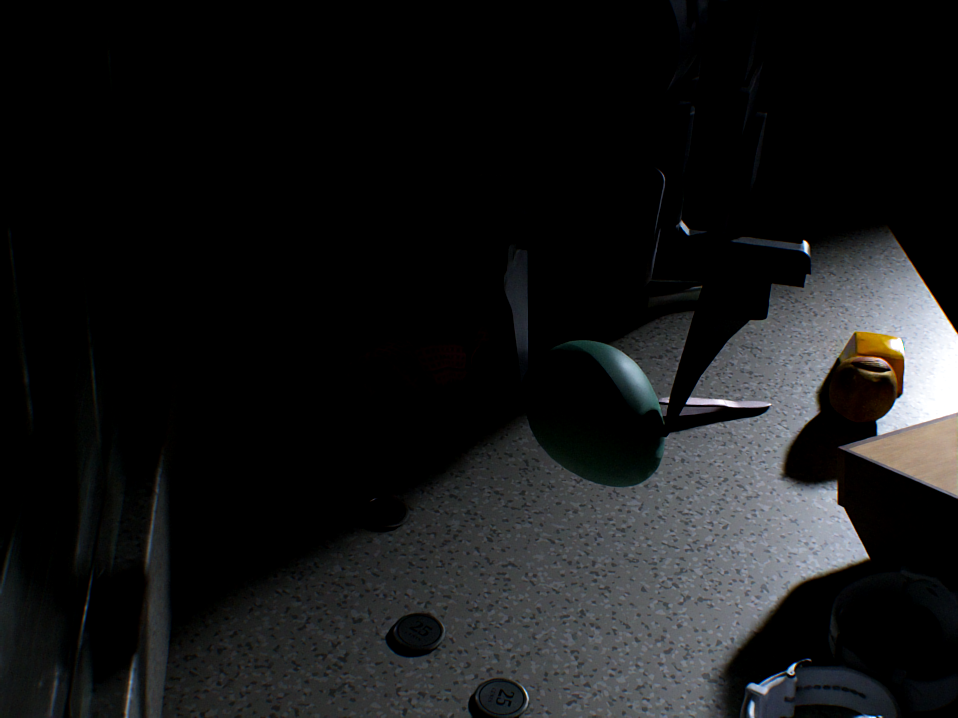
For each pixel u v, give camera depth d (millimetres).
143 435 630
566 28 520
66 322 452
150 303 693
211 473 754
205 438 777
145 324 672
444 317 838
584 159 559
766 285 621
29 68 389
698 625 702
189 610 672
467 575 712
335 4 2291
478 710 642
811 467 816
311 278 921
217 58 975
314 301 899
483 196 1037
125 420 601
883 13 2432
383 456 781
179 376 696
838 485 756
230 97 1123
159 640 607
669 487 787
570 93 528
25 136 384
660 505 773
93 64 507
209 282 904
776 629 705
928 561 707
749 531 764
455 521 744
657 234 564
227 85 1099
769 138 1173
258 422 793
